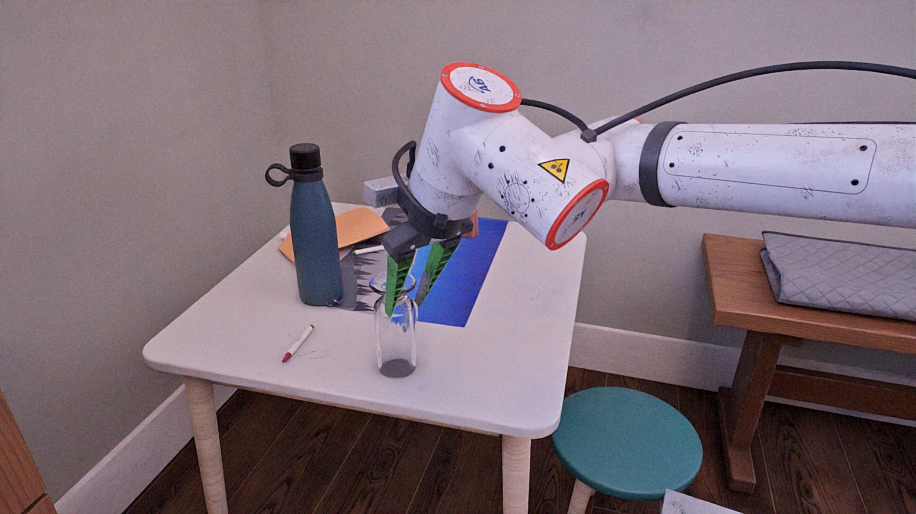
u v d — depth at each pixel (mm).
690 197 539
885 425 1480
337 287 1000
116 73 1090
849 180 446
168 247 1280
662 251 1463
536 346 908
